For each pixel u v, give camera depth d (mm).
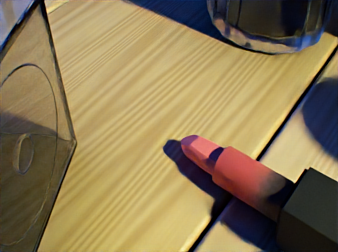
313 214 143
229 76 227
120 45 245
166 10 269
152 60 236
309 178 154
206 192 178
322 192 149
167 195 177
